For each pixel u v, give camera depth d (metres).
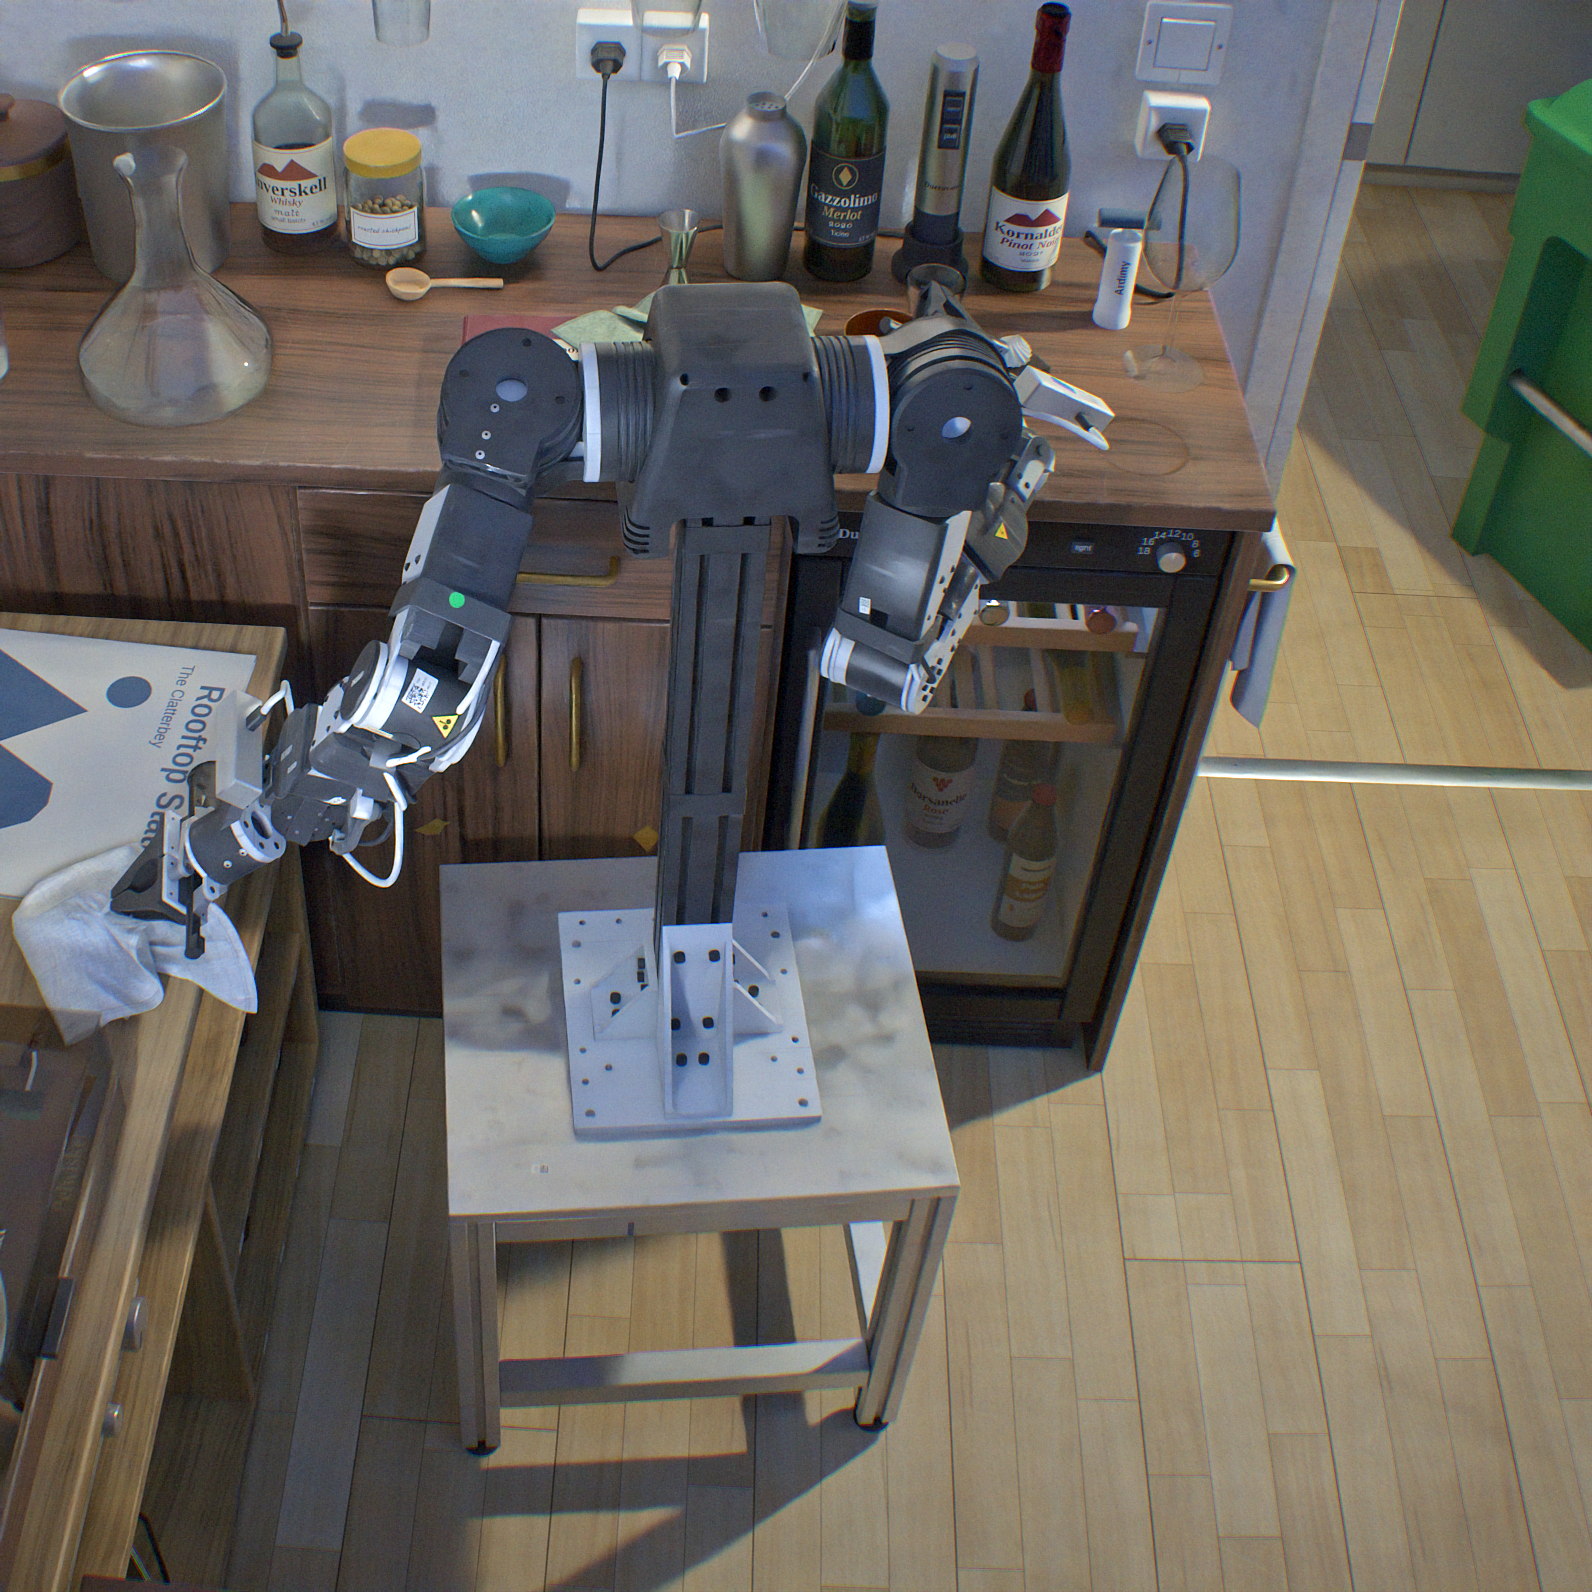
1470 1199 2.279
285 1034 2.367
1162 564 1.921
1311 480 3.307
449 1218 1.775
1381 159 3.954
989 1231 2.274
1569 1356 2.115
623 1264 2.251
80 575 2.052
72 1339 1.411
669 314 1.445
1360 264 3.811
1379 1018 2.485
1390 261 3.821
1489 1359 2.119
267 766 1.535
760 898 2.042
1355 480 3.307
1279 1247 2.244
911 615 1.522
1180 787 2.119
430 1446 2.085
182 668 1.927
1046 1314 2.191
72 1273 1.389
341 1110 2.410
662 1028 1.829
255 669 1.934
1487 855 2.685
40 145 2.096
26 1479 1.284
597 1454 2.077
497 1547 1.999
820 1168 1.803
